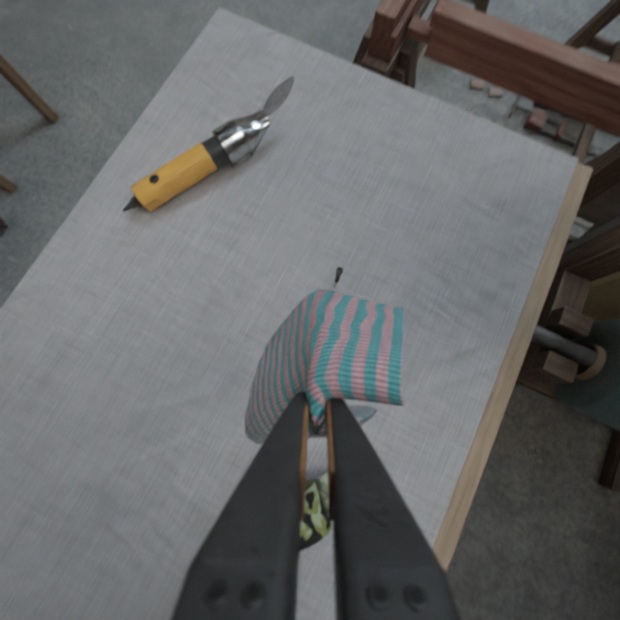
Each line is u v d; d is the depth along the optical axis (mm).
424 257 482
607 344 503
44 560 393
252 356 448
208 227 486
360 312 164
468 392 443
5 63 1228
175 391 436
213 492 412
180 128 519
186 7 1628
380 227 491
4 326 450
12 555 394
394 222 493
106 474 414
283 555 73
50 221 1382
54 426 425
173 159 462
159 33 1593
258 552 73
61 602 385
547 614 1121
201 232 484
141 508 407
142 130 517
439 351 454
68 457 417
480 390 444
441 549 405
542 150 523
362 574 69
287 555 73
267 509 85
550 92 773
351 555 73
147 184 451
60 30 1585
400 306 466
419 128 527
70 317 454
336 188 503
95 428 425
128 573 392
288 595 67
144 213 488
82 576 391
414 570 70
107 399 433
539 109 1496
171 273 470
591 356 494
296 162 511
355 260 479
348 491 91
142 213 488
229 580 68
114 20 1604
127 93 1519
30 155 1444
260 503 86
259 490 91
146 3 1629
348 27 1622
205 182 501
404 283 473
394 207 498
